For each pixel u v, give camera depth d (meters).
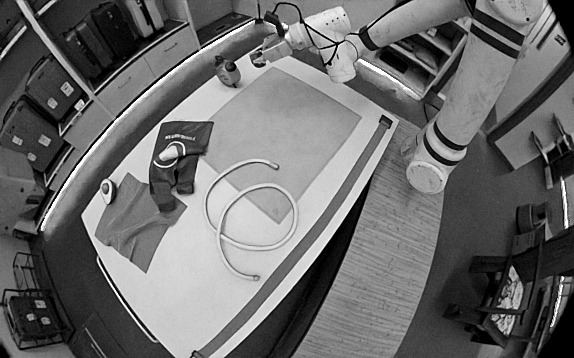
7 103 0.490
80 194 1.211
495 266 0.673
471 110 0.295
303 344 0.518
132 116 1.509
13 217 0.095
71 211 1.147
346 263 0.632
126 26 0.970
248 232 0.586
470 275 0.894
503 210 1.059
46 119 0.849
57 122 1.081
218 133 0.727
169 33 1.290
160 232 0.582
